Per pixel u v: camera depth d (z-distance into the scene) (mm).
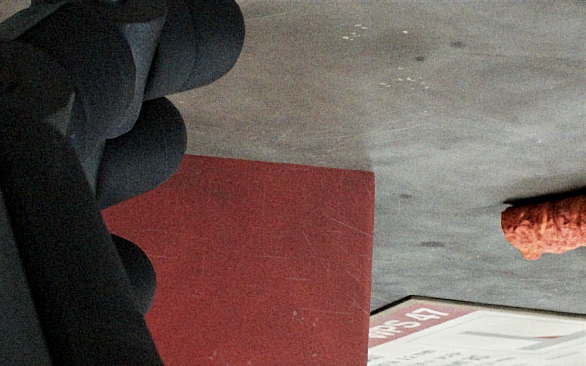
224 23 120
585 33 204
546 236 304
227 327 278
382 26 209
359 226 292
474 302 469
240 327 279
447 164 288
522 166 285
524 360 622
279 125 268
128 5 108
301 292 284
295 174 295
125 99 105
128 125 115
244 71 236
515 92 236
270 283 284
